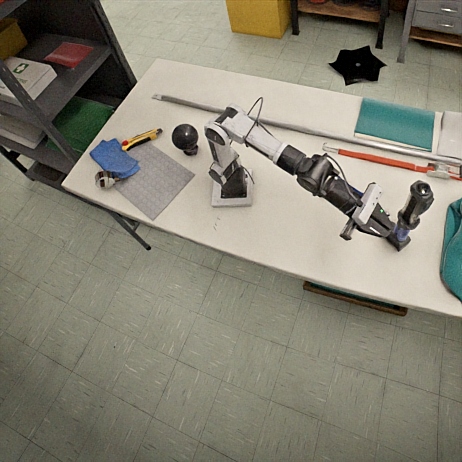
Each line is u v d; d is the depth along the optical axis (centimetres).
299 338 149.2
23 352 147.6
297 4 280.3
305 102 148.1
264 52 285.6
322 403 130.7
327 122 140.4
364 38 290.0
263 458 119.9
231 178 113.3
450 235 103.5
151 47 301.1
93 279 170.7
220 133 84.5
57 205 201.6
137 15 338.4
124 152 134.8
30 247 183.1
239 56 284.3
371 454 118.8
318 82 259.2
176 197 121.8
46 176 204.2
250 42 295.4
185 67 167.9
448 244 99.7
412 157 126.7
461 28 227.4
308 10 283.7
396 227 99.0
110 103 188.7
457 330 145.0
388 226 79.4
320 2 289.0
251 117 142.0
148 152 135.3
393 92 248.1
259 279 169.3
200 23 319.5
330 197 77.9
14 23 151.4
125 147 135.2
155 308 160.6
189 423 128.2
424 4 224.7
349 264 102.8
